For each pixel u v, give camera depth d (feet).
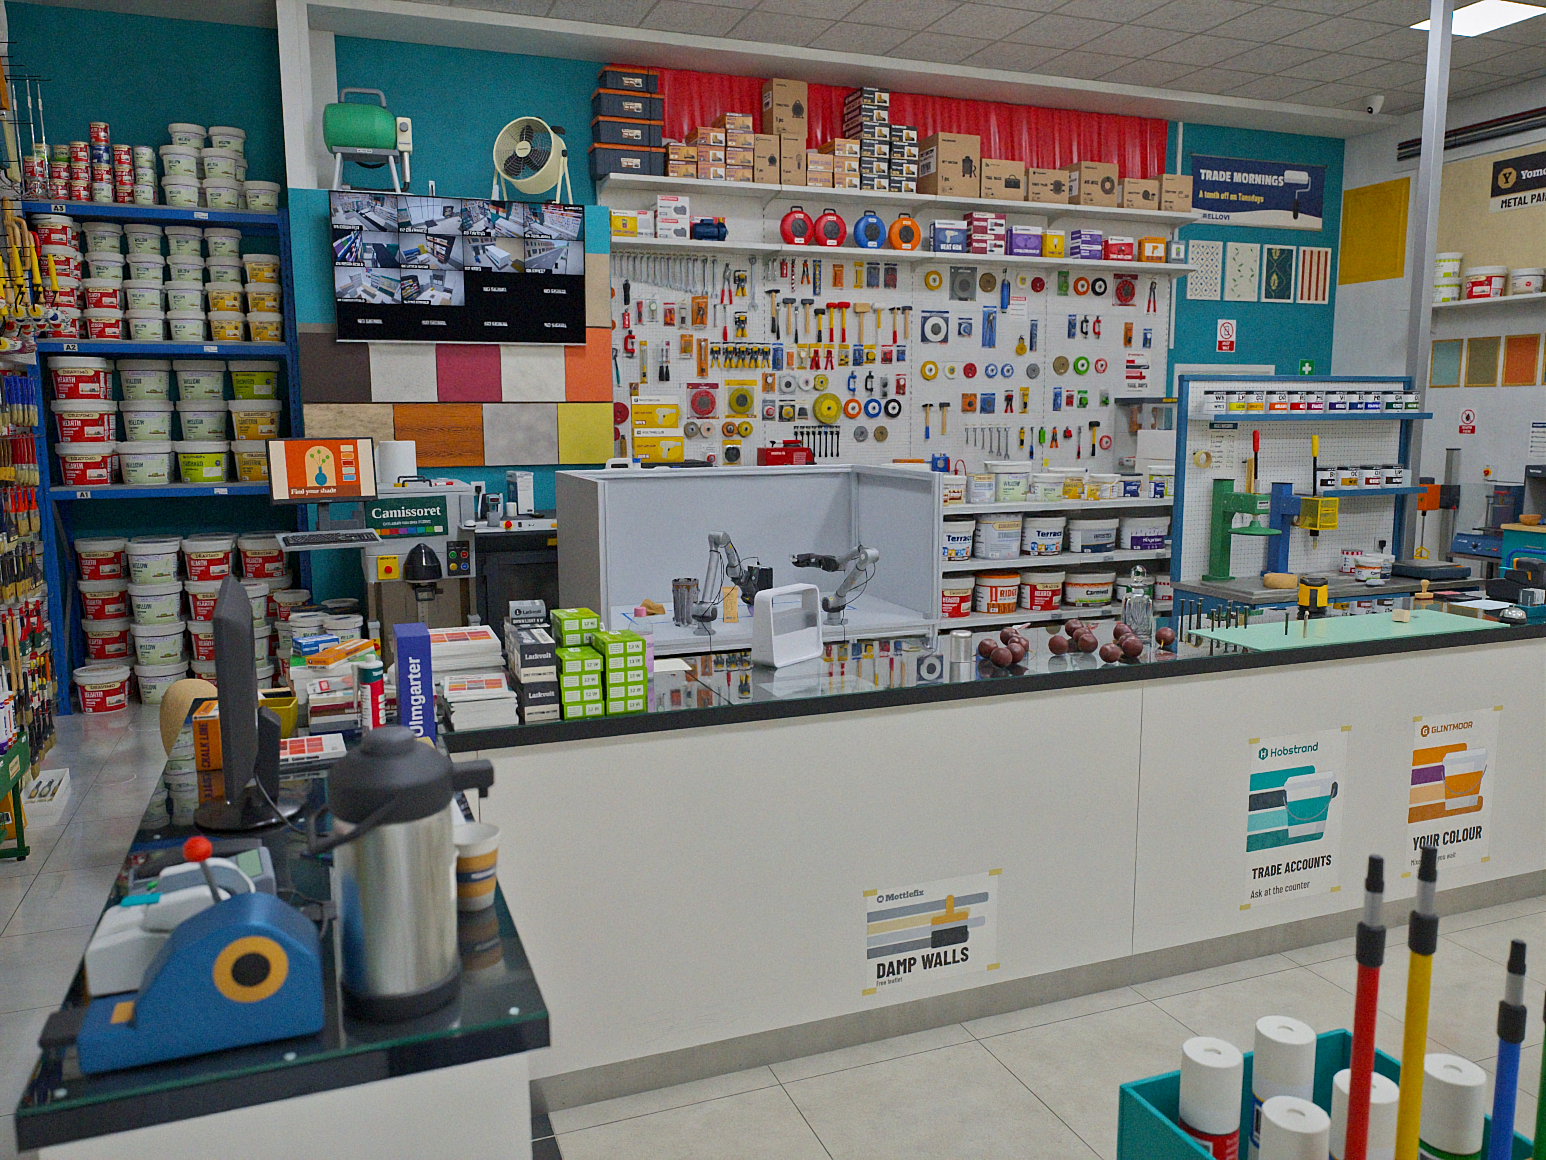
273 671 23.441
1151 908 11.861
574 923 9.648
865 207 29.422
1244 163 33.744
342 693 8.957
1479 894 13.619
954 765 10.786
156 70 23.785
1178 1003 11.525
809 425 29.639
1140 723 11.503
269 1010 4.529
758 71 27.710
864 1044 10.810
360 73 25.146
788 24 25.120
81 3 22.884
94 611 23.766
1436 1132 6.393
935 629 18.825
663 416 22.458
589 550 17.302
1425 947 5.514
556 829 9.488
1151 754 11.603
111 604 23.843
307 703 9.558
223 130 23.184
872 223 28.490
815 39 26.123
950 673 11.063
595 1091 9.907
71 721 22.325
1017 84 28.935
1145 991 11.766
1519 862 13.807
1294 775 12.330
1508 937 12.921
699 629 17.475
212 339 24.784
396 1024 4.769
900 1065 10.461
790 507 21.158
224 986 4.455
